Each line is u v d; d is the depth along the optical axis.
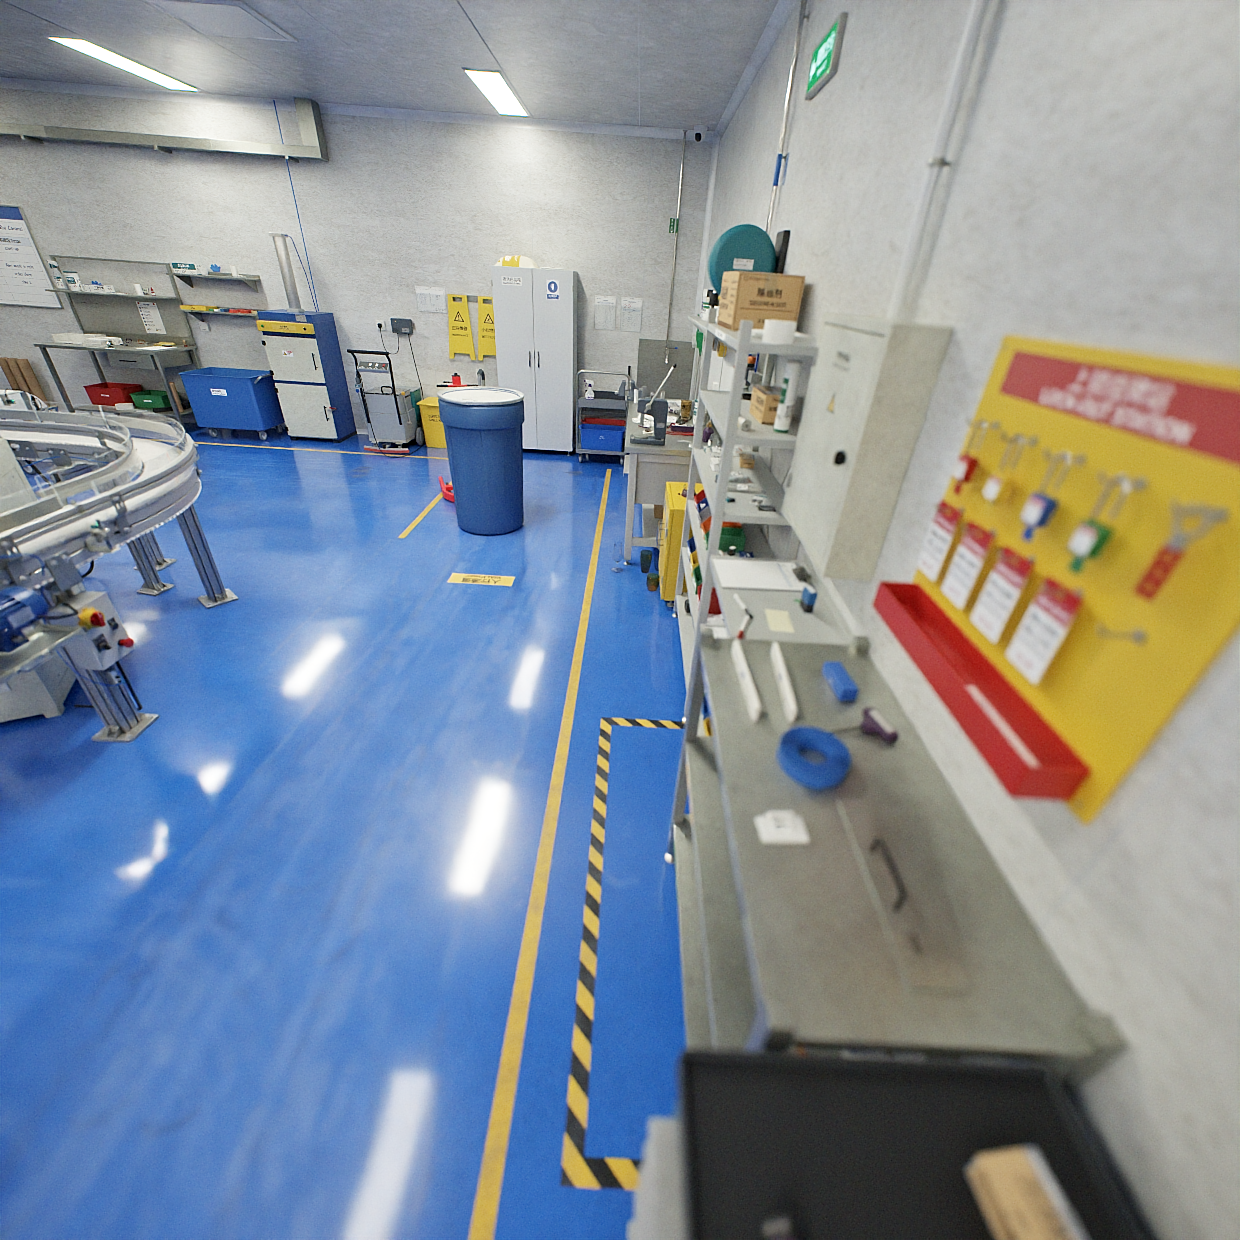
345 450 5.945
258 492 4.737
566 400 5.917
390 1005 1.512
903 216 1.400
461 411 3.713
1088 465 0.777
